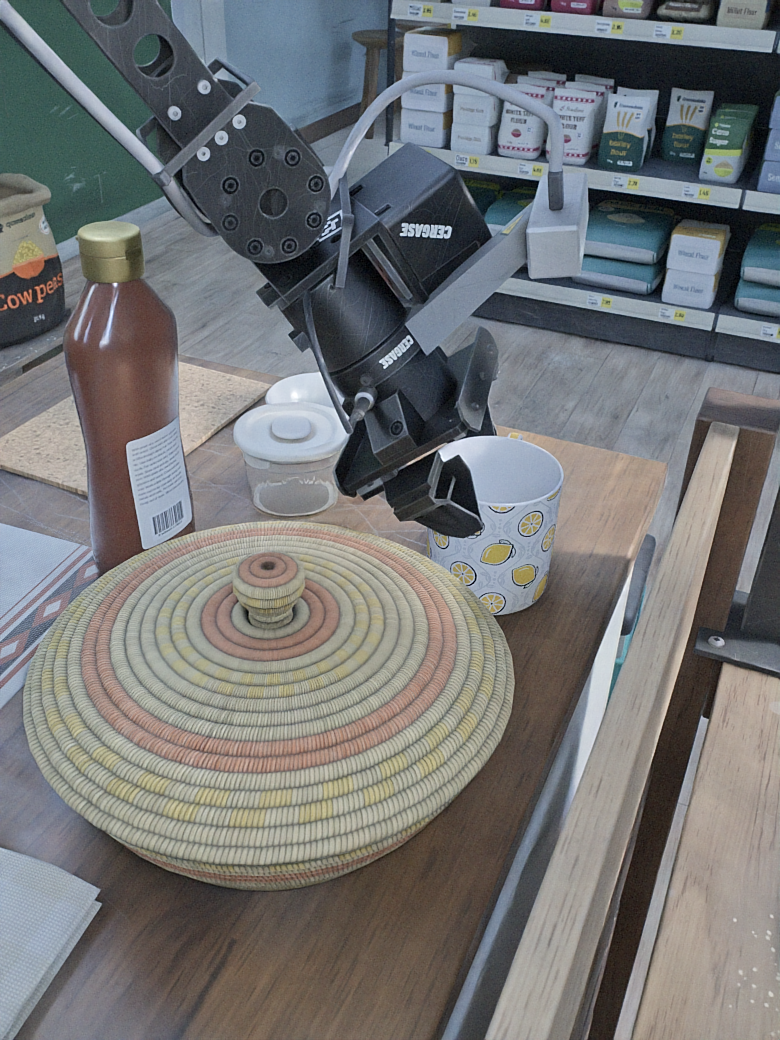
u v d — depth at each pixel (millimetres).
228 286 3274
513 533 587
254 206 487
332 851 392
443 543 608
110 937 438
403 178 537
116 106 3499
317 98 4791
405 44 2774
